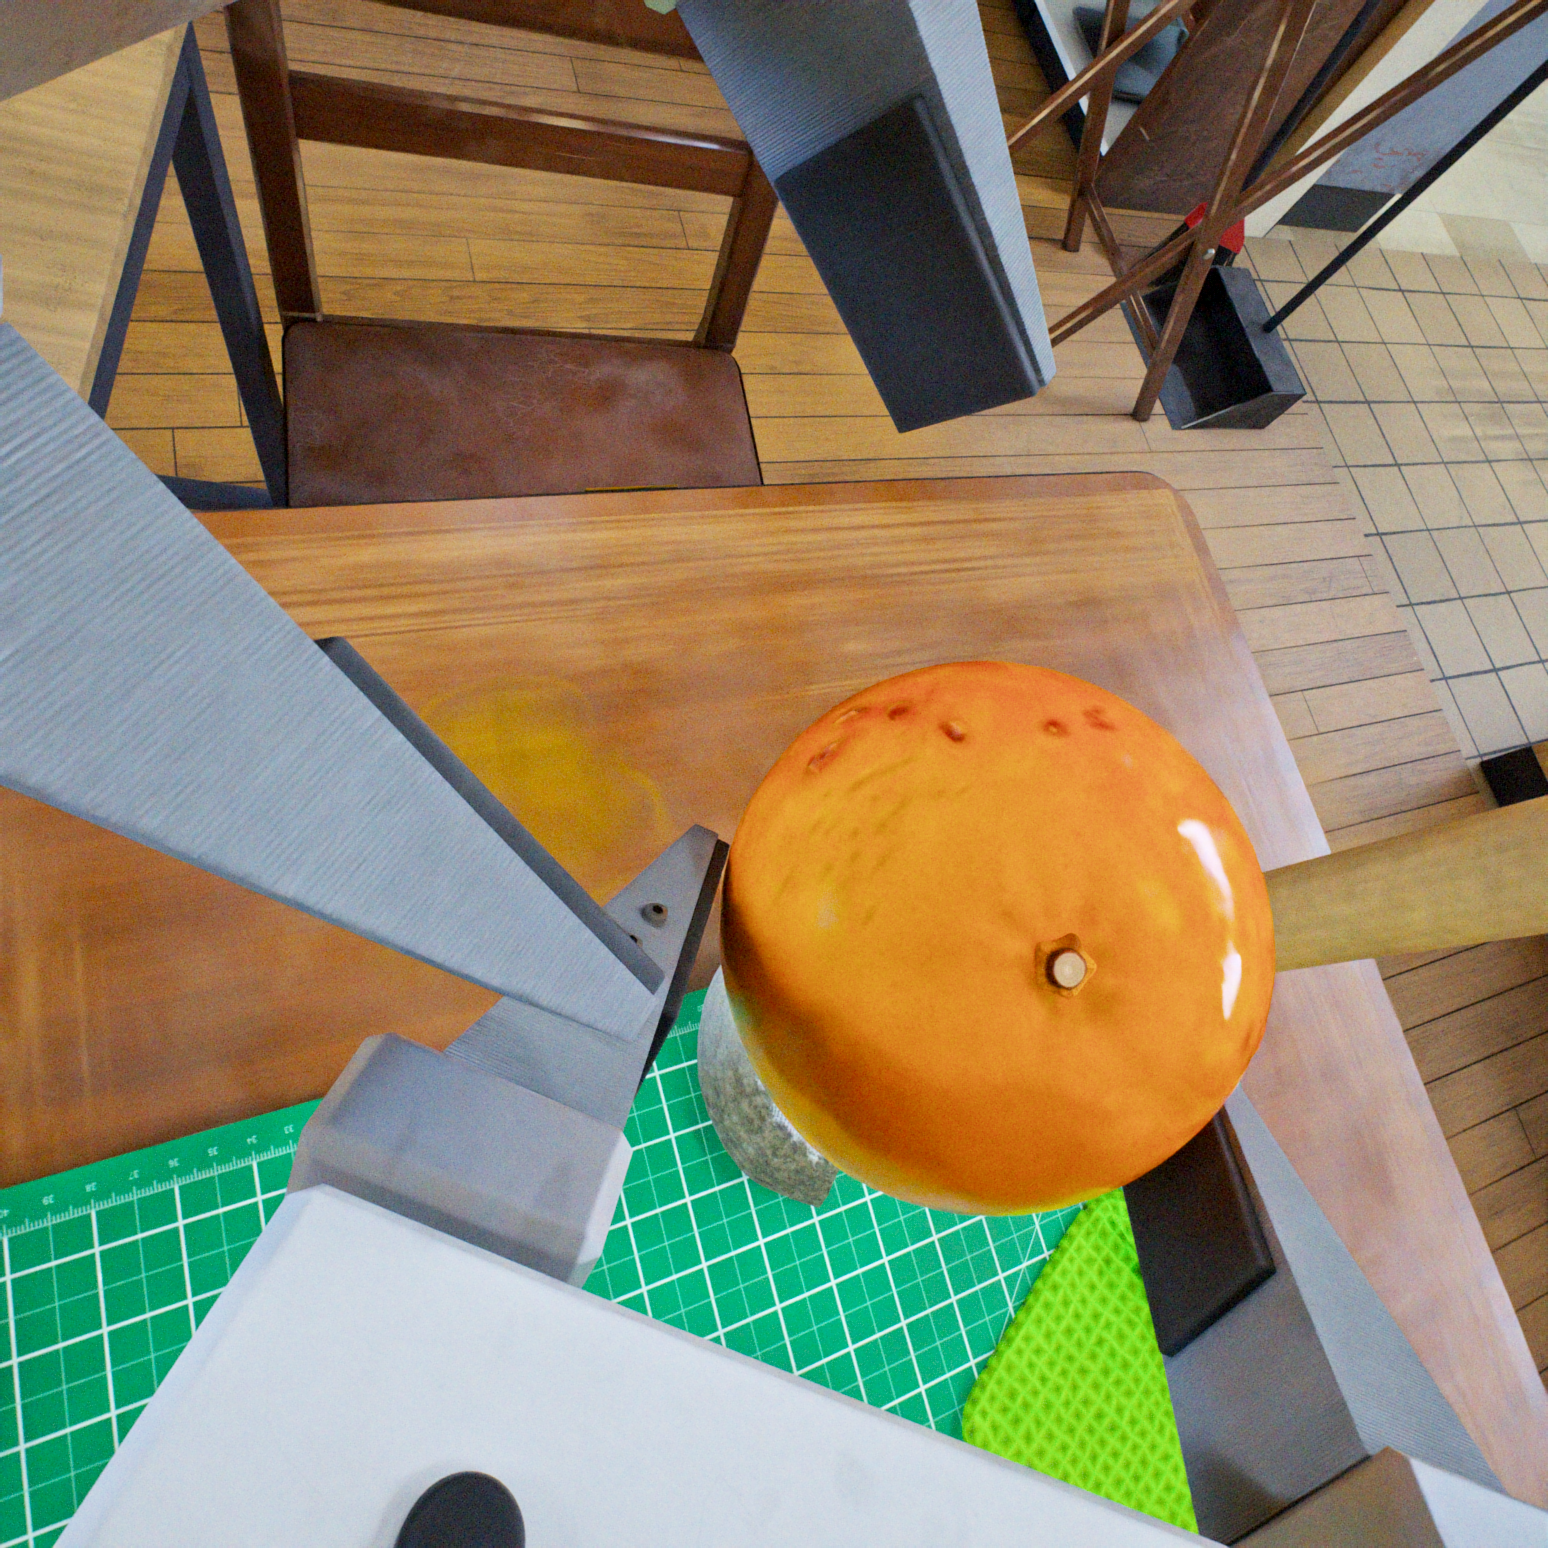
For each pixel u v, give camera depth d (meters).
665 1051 0.398
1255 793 0.555
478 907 0.055
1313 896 0.386
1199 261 1.359
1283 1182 0.110
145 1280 0.319
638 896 0.105
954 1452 0.058
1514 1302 1.388
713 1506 0.050
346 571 0.427
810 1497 0.052
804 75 0.093
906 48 0.087
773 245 1.622
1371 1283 0.471
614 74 1.640
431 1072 0.071
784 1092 0.108
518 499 0.466
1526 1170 1.477
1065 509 0.582
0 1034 0.331
